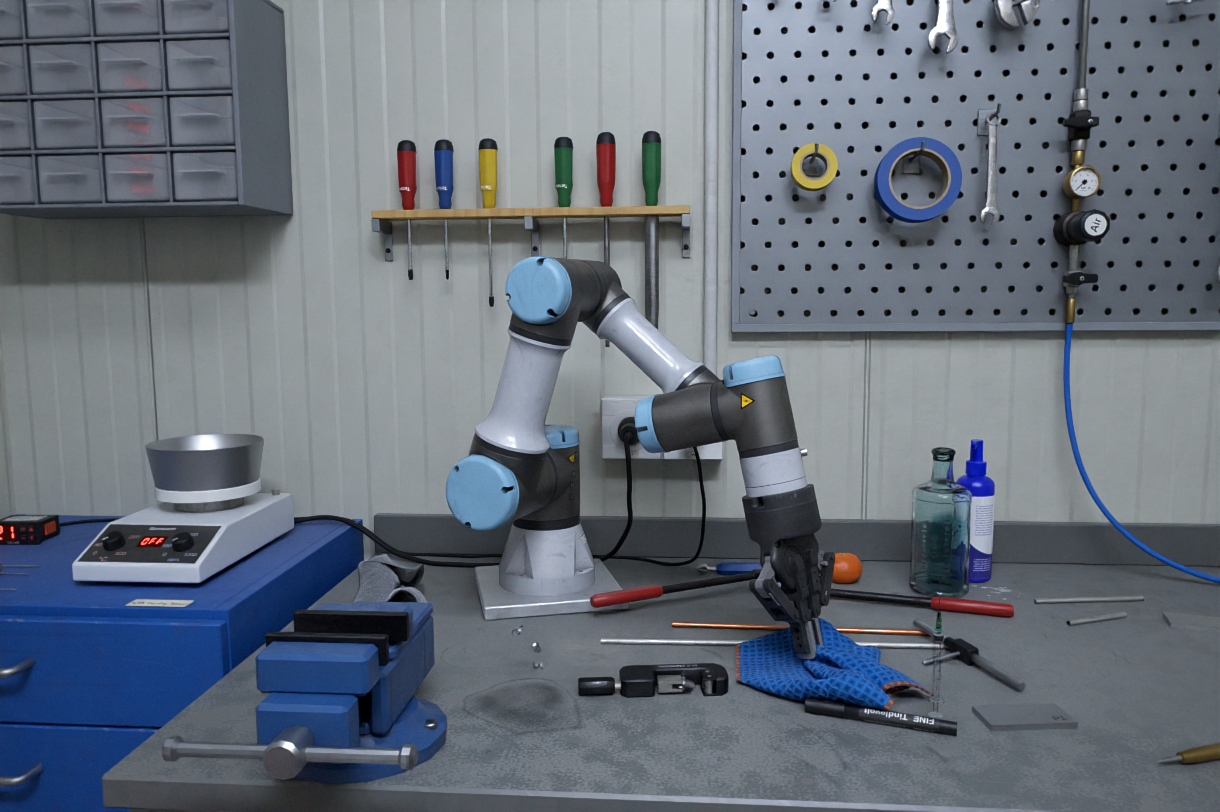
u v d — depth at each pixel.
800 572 0.944
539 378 1.057
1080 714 0.876
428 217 1.343
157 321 1.457
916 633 1.079
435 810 0.755
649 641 1.057
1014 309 1.324
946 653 1.027
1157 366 1.336
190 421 1.471
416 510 1.456
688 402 0.973
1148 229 1.296
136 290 1.454
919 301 1.334
